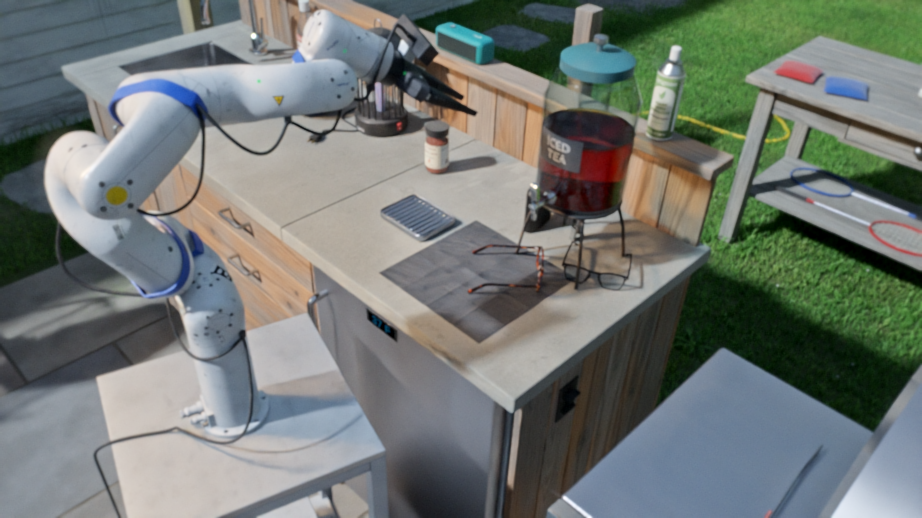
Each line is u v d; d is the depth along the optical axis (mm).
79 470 2275
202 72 1059
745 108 4366
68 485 2232
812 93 2781
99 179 944
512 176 1933
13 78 3718
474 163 1980
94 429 2401
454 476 1648
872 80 2892
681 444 1274
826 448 1276
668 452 1260
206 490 1262
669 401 1351
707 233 3341
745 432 1299
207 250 1277
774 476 1227
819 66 2989
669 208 1712
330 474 1303
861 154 3951
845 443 1286
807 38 5373
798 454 1264
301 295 1892
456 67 1951
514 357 1408
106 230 1049
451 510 1730
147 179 979
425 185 1886
